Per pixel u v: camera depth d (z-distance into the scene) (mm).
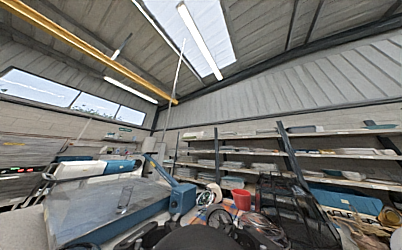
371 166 1429
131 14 1964
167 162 2795
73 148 2559
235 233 108
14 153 1585
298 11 1963
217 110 3360
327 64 2275
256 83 3014
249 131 2490
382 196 1297
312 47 2407
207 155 2799
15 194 1526
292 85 2468
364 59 1999
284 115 2242
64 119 2535
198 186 2567
